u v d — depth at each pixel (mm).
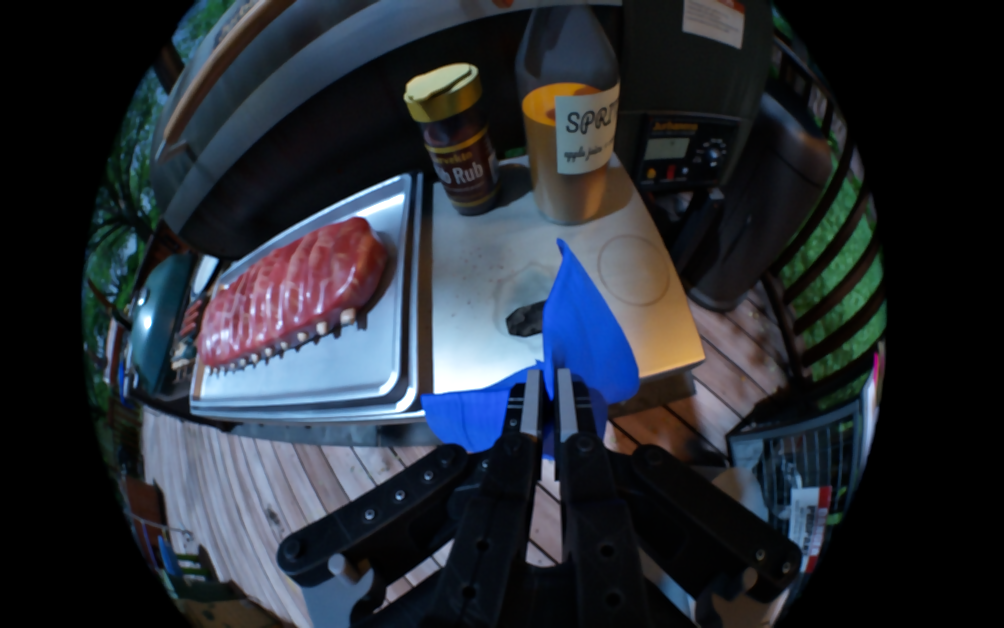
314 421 210
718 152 293
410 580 759
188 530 997
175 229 244
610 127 145
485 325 205
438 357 204
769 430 442
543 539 741
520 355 190
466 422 133
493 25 168
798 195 327
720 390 755
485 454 75
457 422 135
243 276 273
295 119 207
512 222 238
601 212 220
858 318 233
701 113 258
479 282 221
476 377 191
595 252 206
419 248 230
